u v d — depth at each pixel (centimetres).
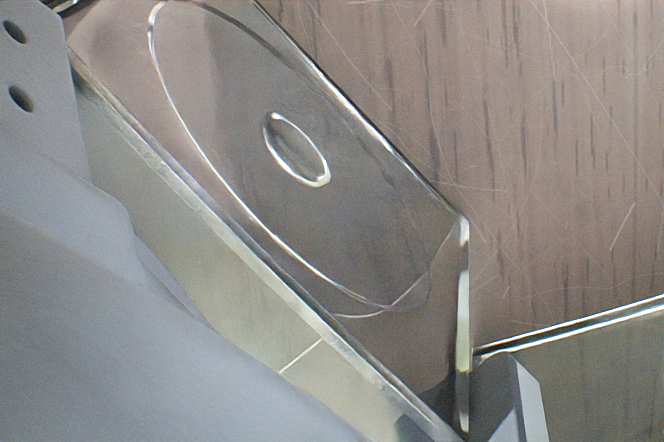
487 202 19.9
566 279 20.2
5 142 5.8
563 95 19.4
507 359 14.5
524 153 19.6
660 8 18.9
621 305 20.3
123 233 6.2
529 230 20.0
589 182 19.7
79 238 5.7
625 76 19.2
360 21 19.2
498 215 19.9
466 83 19.4
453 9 19.1
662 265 20.1
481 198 19.9
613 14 19.0
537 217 19.9
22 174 5.7
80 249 5.6
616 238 20.0
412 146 19.7
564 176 19.7
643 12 18.9
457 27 19.1
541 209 19.9
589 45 19.1
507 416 12.9
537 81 19.3
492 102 19.4
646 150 19.6
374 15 19.1
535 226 20.0
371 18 19.1
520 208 19.9
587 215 19.9
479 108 19.5
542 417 13.6
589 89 19.3
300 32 19.3
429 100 19.5
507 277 20.2
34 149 6.1
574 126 19.5
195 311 8.4
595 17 19.0
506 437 12.4
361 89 19.5
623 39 19.1
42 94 7.3
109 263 5.8
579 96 19.4
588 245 20.0
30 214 5.4
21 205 5.4
